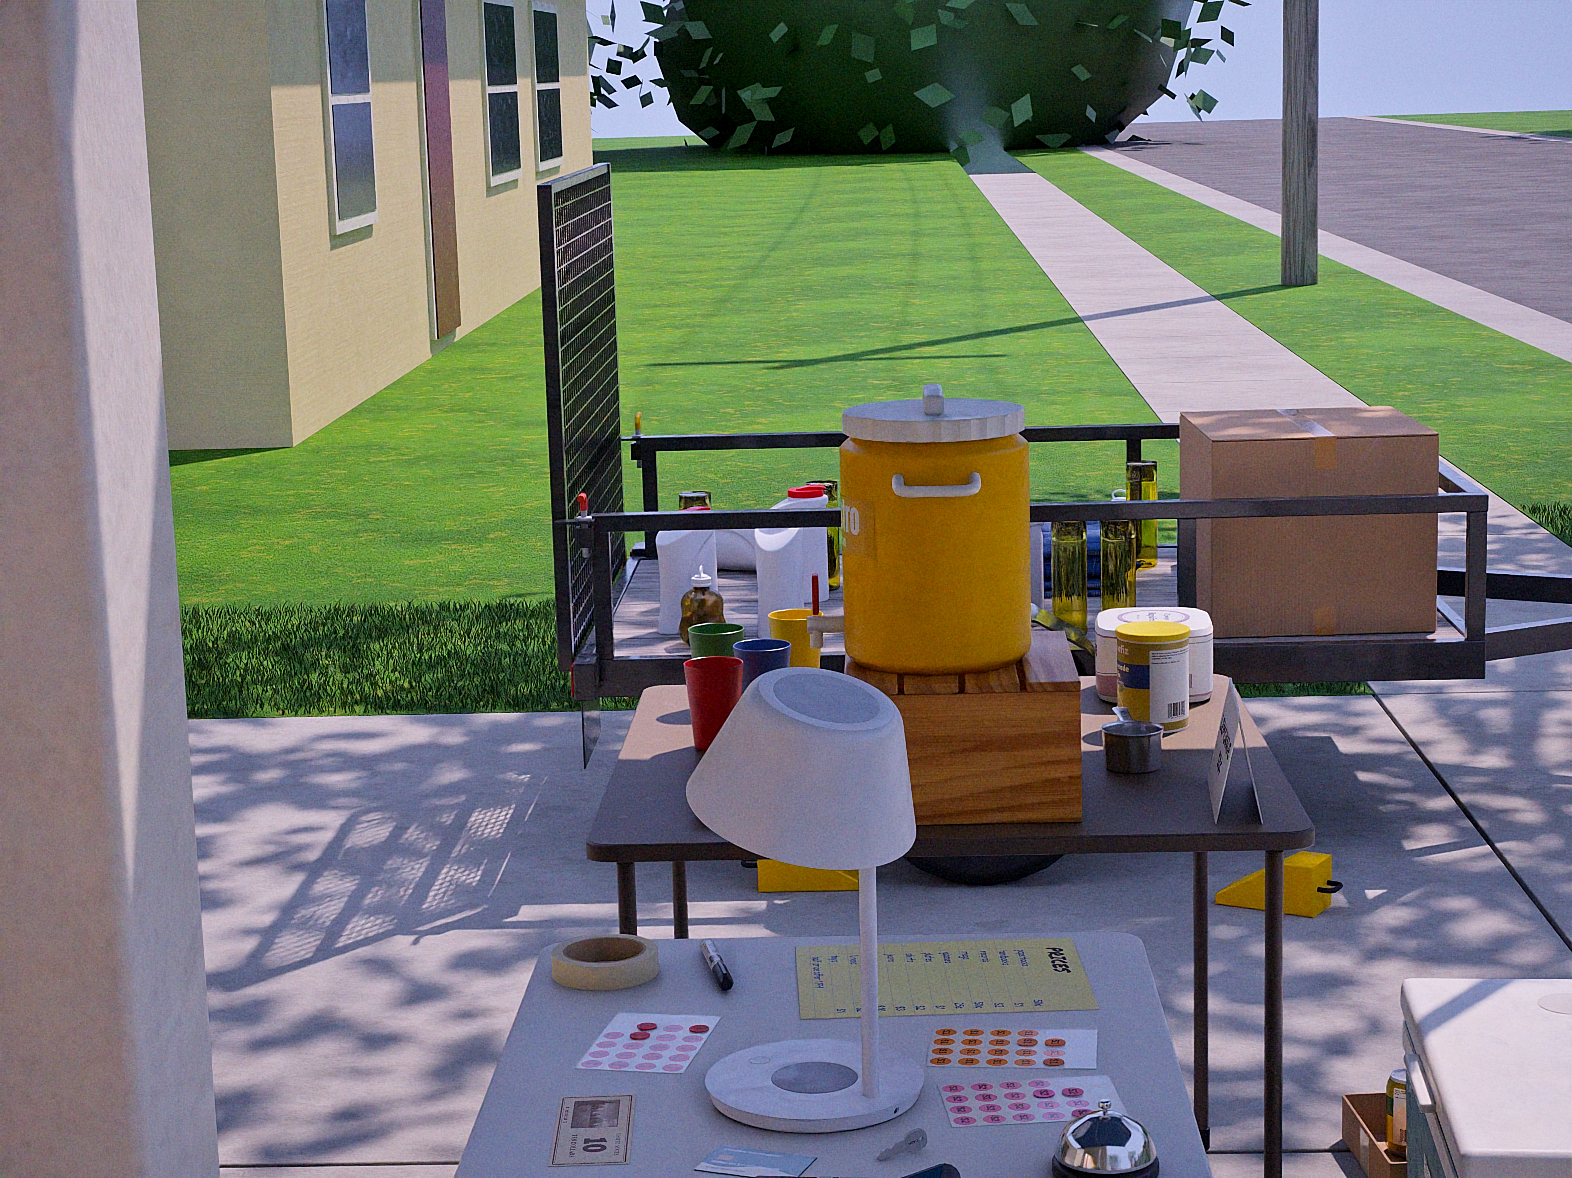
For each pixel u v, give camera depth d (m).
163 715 0.896
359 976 5.075
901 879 5.578
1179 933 5.182
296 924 5.400
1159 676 3.698
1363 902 5.337
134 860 0.858
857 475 3.309
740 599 6.231
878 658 3.329
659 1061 2.482
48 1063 0.862
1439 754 6.437
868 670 3.354
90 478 0.828
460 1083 4.520
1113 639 3.868
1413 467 5.591
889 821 2.286
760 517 5.550
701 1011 2.613
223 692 7.455
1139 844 3.235
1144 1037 2.508
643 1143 2.295
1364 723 6.755
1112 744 3.512
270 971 5.119
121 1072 0.862
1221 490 5.600
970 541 3.278
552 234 5.460
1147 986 2.646
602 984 2.680
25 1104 0.865
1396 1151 4.083
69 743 0.842
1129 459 6.697
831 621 3.403
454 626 8.164
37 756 0.843
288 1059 4.655
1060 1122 2.314
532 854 5.836
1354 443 5.582
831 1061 2.424
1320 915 5.264
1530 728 6.656
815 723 2.255
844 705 2.300
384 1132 4.320
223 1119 4.394
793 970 2.724
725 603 6.190
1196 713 3.822
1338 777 6.260
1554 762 6.334
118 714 0.845
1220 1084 4.416
